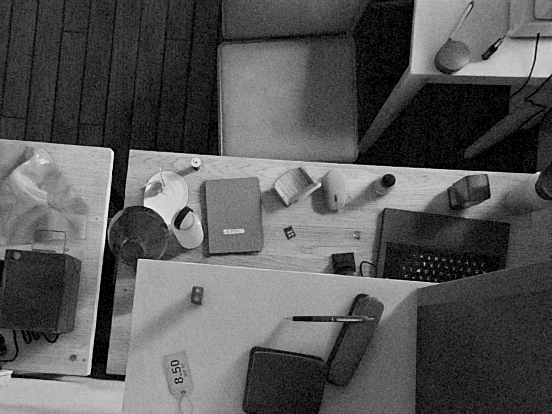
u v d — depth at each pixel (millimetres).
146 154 1557
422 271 1467
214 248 1505
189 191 1539
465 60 1497
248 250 1500
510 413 568
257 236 1503
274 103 1845
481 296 643
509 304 581
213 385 857
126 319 1508
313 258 1500
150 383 862
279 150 1818
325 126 1815
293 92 1846
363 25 2336
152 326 872
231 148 1836
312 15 1734
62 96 2371
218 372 859
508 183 1496
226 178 1537
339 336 848
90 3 2416
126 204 1544
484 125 2264
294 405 803
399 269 1470
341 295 862
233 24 1780
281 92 1846
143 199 1543
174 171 1547
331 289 864
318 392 788
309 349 856
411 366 845
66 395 1157
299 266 1500
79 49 2390
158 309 875
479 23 1537
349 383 847
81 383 1388
